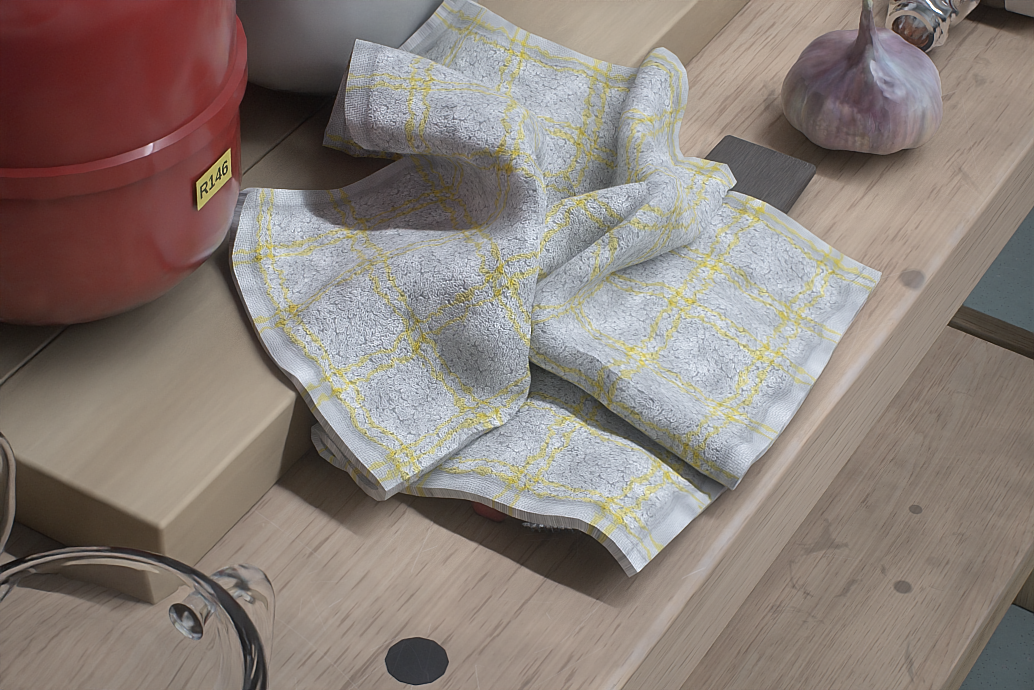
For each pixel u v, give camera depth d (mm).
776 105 965
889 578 1660
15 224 741
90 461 759
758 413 813
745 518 798
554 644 752
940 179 934
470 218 826
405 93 825
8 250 748
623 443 796
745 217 882
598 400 811
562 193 872
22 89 709
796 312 862
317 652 746
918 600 1646
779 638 1616
